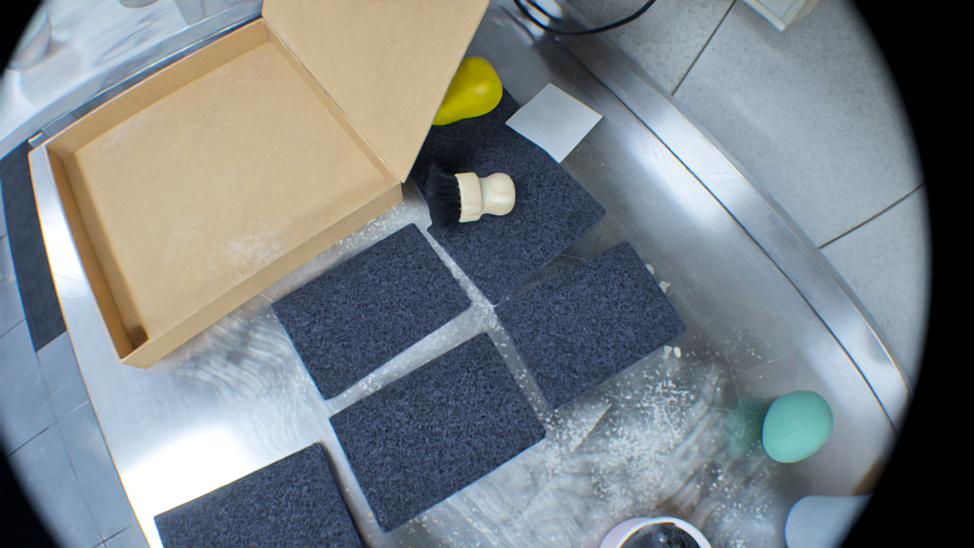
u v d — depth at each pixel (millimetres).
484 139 498
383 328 408
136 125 496
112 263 428
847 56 312
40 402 1165
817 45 332
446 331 417
